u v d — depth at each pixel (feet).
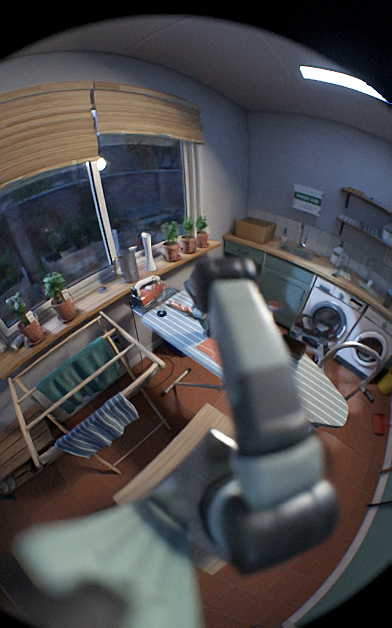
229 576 1.414
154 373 2.485
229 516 0.408
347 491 2.044
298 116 1.831
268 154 3.899
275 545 0.217
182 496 0.810
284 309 5.928
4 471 2.289
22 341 2.666
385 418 2.901
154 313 3.225
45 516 2.566
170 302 3.275
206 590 1.168
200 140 2.911
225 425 1.794
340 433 3.362
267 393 0.524
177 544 0.431
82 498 3.143
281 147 3.335
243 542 0.264
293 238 5.570
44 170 1.557
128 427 4.576
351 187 2.255
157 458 1.618
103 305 3.264
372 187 1.790
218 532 0.481
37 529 2.190
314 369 2.113
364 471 2.167
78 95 0.866
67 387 2.518
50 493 3.105
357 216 2.973
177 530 0.603
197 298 1.039
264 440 0.436
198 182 3.906
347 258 3.970
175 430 4.443
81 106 1.071
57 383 2.378
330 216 3.852
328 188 3.222
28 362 3.167
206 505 0.690
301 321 5.093
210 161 3.671
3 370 2.296
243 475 0.446
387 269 2.889
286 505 0.323
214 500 0.656
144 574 0.167
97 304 3.221
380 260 3.020
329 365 5.050
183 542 0.464
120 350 5.211
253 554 0.215
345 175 2.362
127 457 3.994
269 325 0.673
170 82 1.320
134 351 5.715
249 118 3.065
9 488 2.599
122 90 1.092
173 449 1.675
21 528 2.038
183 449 1.666
